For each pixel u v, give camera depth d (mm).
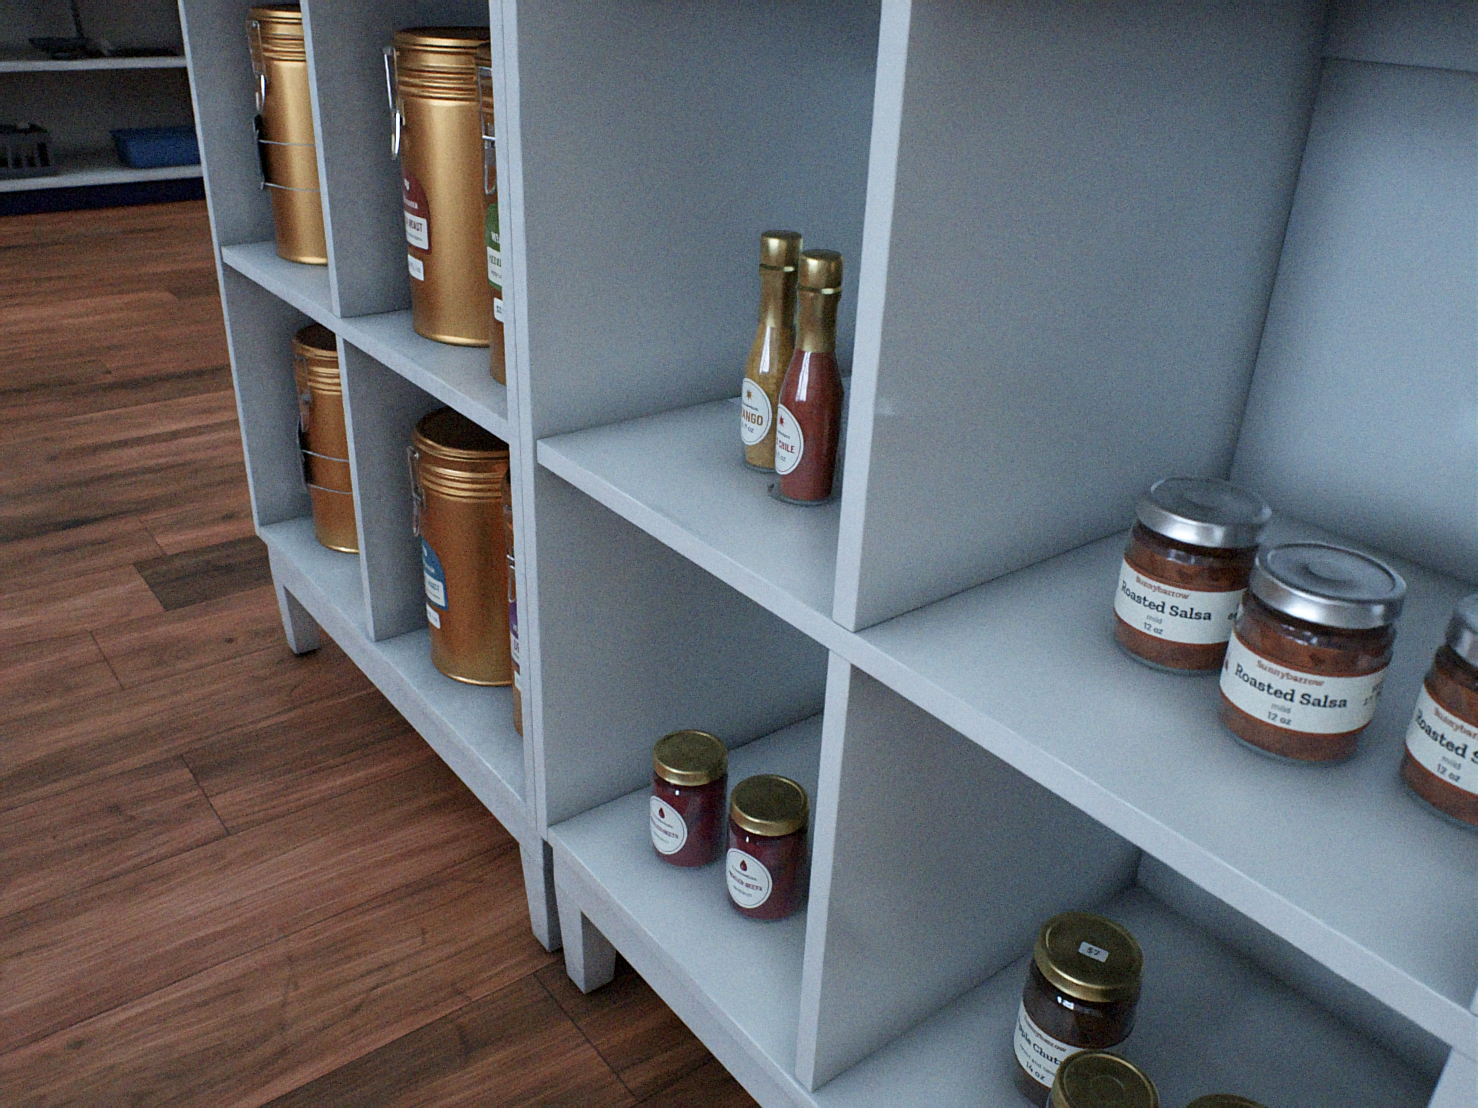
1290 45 755
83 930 1256
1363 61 766
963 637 707
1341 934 500
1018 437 733
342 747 1555
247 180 1488
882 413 651
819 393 827
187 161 4606
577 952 1174
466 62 1055
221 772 1499
